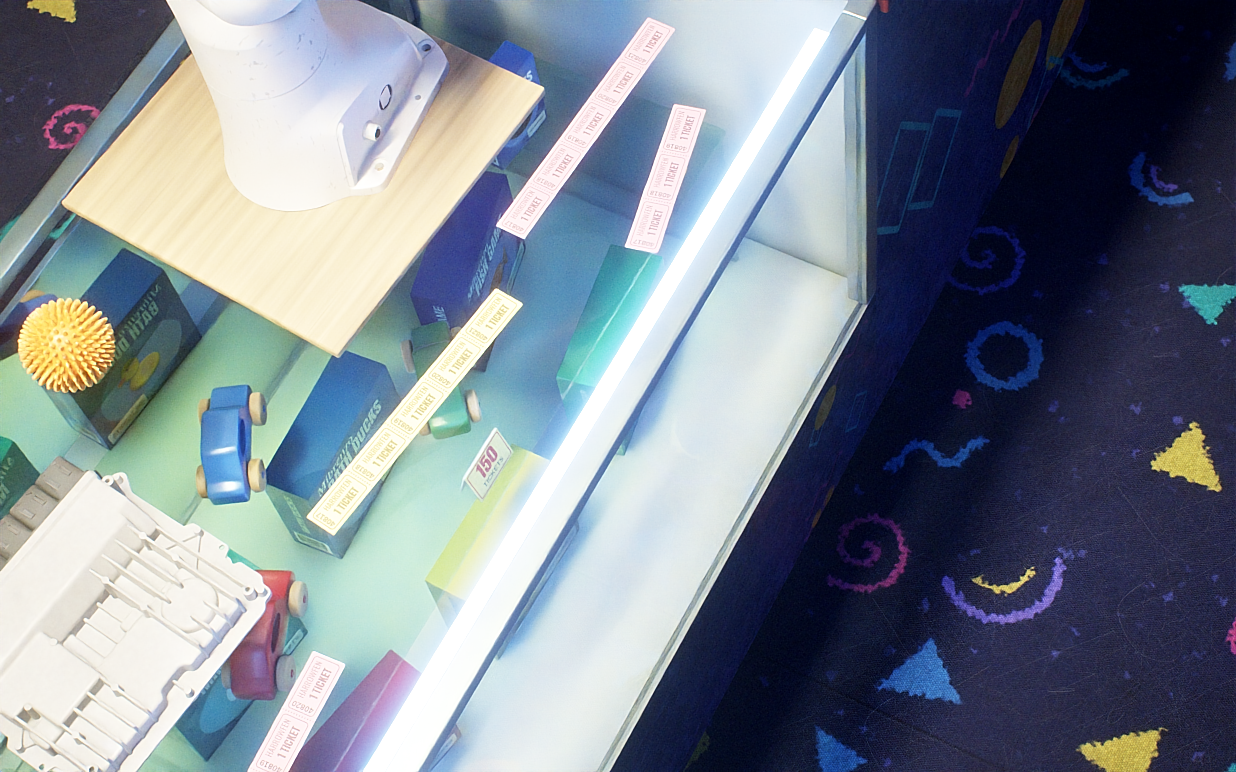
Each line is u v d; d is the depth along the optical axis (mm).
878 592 2567
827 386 2283
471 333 1735
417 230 1781
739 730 2499
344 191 1799
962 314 2747
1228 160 2821
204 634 1601
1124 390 2667
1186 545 2554
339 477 1681
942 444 2657
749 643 2430
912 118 2162
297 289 1764
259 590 1621
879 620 2549
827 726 2489
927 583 2566
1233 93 2874
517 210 1791
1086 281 2752
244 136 1742
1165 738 2438
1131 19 2954
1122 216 2795
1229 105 2865
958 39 2210
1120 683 2477
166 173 1840
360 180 1801
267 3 1493
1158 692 2466
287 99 1698
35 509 1650
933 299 2624
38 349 1689
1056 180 2835
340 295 1757
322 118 1733
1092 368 2687
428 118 1839
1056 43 2703
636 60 1857
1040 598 2540
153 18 3151
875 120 2031
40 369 1699
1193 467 2604
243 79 1666
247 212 1809
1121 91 2895
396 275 1760
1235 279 2729
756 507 2204
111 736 1555
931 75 2165
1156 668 2481
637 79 1846
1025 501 2606
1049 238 2791
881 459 2656
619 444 1697
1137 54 2923
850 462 2658
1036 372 2693
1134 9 2962
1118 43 2936
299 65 1677
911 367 2717
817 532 2615
